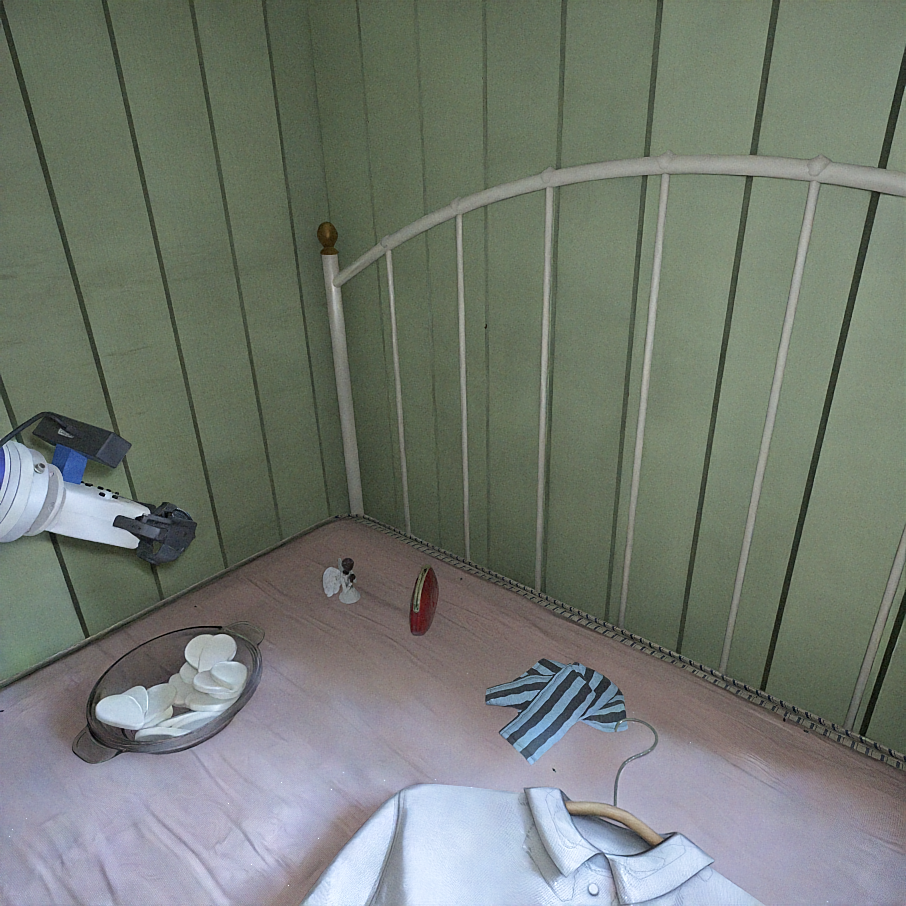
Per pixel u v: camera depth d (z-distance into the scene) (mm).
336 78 1115
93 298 957
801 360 773
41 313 909
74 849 673
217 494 1208
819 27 656
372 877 610
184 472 1144
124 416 1036
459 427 1203
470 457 1211
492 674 895
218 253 1092
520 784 731
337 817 699
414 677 894
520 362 1056
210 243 1077
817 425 786
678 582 997
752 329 798
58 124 869
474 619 1009
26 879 645
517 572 1232
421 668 910
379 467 1415
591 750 771
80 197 911
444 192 1043
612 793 717
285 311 1225
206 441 1163
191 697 842
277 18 1071
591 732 796
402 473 1300
